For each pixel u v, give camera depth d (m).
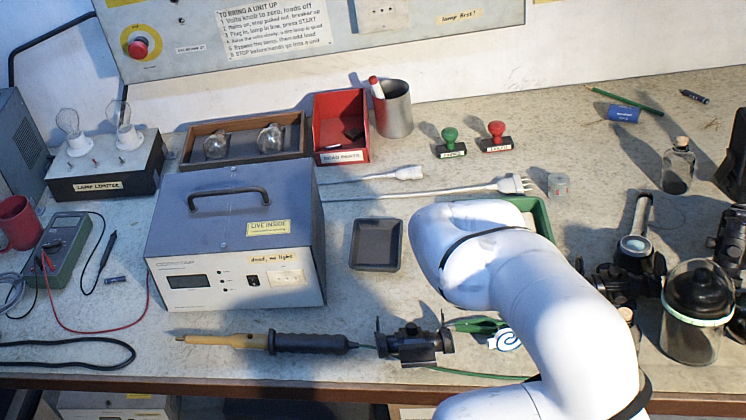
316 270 1.126
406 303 1.058
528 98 1.341
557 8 1.260
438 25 1.157
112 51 1.355
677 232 1.005
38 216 1.556
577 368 0.542
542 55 1.322
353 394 0.980
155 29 1.299
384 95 1.396
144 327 1.191
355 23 1.192
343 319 1.072
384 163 1.326
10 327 1.298
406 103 1.331
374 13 1.141
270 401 1.601
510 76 1.365
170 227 1.152
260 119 1.510
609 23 1.253
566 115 1.270
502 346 0.937
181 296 1.156
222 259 1.078
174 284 1.141
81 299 1.297
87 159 1.542
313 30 1.219
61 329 1.251
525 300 0.592
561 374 0.551
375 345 1.017
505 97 1.365
